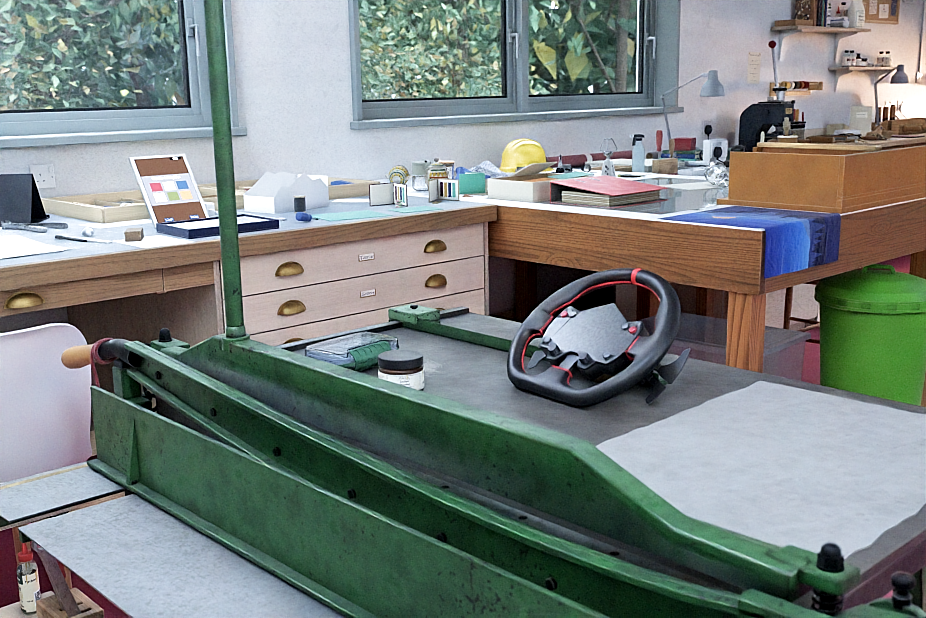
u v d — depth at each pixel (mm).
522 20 5348
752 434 1417
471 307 3715
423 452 1254
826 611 912
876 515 1147
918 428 1428
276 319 3152
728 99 6587
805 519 1140
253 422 1501
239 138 4233
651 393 1562
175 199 3226
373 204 3696
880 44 7862
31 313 3757
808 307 5296
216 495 1384
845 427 1438
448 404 1229
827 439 1392
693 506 1181
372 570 1143
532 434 1118
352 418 1352
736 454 1342
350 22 4508
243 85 4210
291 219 3367
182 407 1630
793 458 1324
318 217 3390
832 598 915
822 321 3718
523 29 5363
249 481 1312
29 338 1981
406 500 1261
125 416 1558
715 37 6393
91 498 1530
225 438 1537
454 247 3615
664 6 6100
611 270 1719
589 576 1054
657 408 1544
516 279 5428
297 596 1219
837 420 1468
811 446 1366
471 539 1182
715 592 942
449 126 5005
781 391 1610
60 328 2021
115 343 1774
